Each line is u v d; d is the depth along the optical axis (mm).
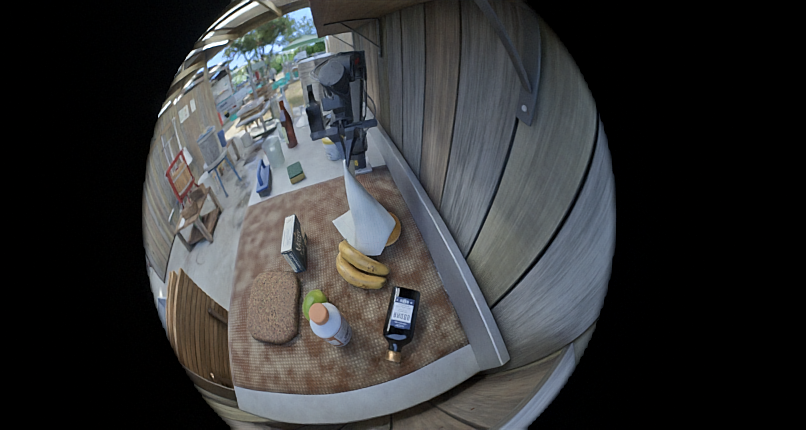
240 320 364
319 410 249
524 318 198
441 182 410
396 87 510
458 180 340
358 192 438
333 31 673
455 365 300
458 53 221
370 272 421
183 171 1147
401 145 606
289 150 903
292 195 662
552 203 142
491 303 289
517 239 212
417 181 504
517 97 153
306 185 693
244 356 302
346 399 271
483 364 267
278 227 566
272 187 710
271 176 765
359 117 611
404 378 297
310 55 13145
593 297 66
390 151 634
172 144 1562
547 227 154
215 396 263
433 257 461
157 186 1130
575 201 115
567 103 83
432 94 341
